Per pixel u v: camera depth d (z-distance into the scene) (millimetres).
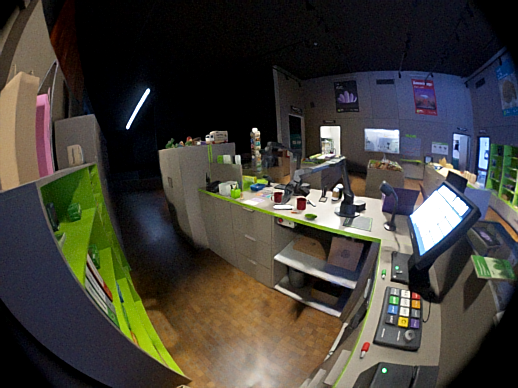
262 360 693
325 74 6070
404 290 314
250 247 1528
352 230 848
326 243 1366
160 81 5693
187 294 1382
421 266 274
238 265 1770
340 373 166
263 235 1364
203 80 6593
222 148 2266
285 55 4640
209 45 3758
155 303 1185
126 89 5393
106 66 3076
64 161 1043
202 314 1148
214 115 8724
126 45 2579
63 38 742
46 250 154
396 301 291
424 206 450
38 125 224
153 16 1950
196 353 730
